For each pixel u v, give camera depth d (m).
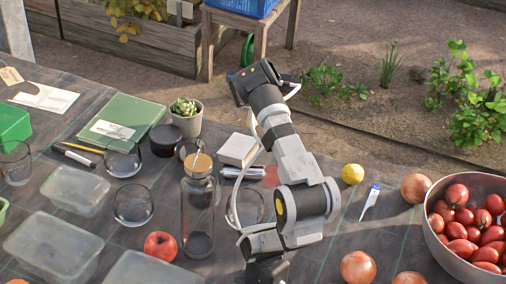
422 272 1.339
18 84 1.748
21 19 1.942
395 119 2.974
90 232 1.361
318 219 0.973
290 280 1.294
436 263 1.361
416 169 2.744
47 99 1.704
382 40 3.569
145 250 1.280
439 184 1.396
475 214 1.370
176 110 1.572
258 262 1.216
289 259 1.342
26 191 1.440
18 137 1.545
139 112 1.665
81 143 1.579
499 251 1.295
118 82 3.087
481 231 1.392
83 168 1.511
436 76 3.023
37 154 1.537
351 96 3.100
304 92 3.033
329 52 3.399
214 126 1.665
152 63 3.178
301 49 3.433
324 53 3.390
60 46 3.295
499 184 1.419
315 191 0.935
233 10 2.807
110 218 1.395
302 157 0.962
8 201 1.413
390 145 2.853
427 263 1.359
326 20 3.701
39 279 1.258
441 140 2.877
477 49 3.564
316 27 3.627
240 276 1.293
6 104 1.568
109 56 3.255
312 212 0.935
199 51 3.078
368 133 2.901
